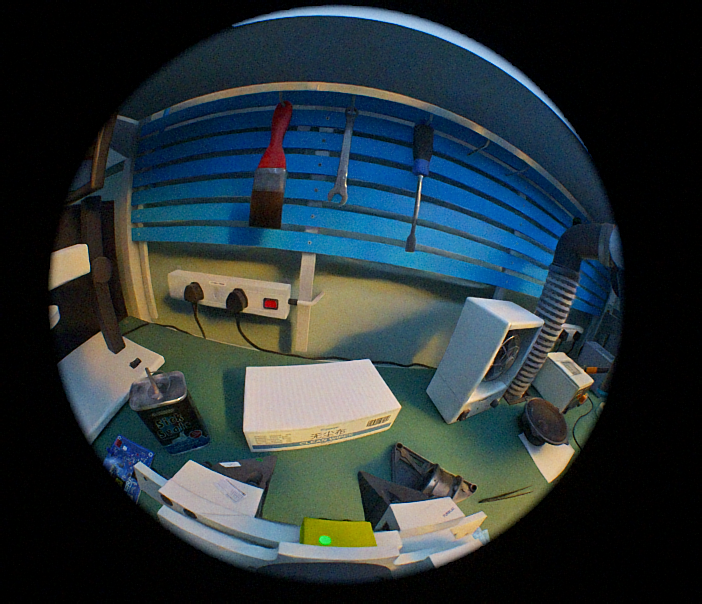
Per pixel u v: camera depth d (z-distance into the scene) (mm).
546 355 268
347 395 259
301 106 287
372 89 269
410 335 471
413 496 77
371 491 91
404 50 115
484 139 251
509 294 429
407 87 196
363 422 231
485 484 151
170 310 457
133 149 229
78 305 216
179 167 276
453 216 316
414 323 459
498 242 328
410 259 348
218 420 229
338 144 277
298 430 200
